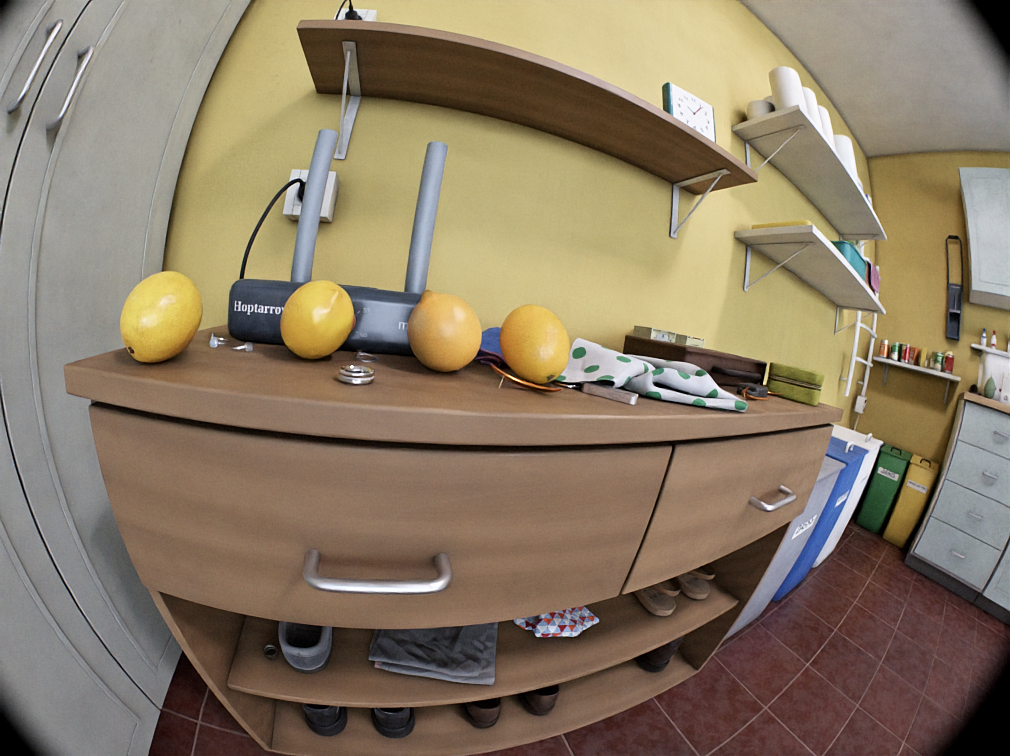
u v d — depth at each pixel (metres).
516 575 0.238
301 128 0.478
